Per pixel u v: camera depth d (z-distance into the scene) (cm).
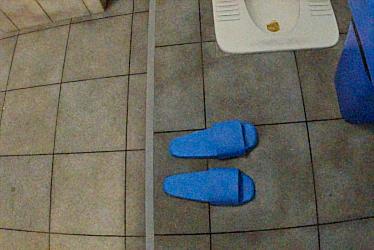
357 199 86.2
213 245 88.2
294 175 91.5
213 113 101.4
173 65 109.0
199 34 111.7
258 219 88.9
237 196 86.6
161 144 100.4
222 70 105.8
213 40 110.1
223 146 91.6
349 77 82.0
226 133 91.8
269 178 92.3
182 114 102.7
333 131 94.0
